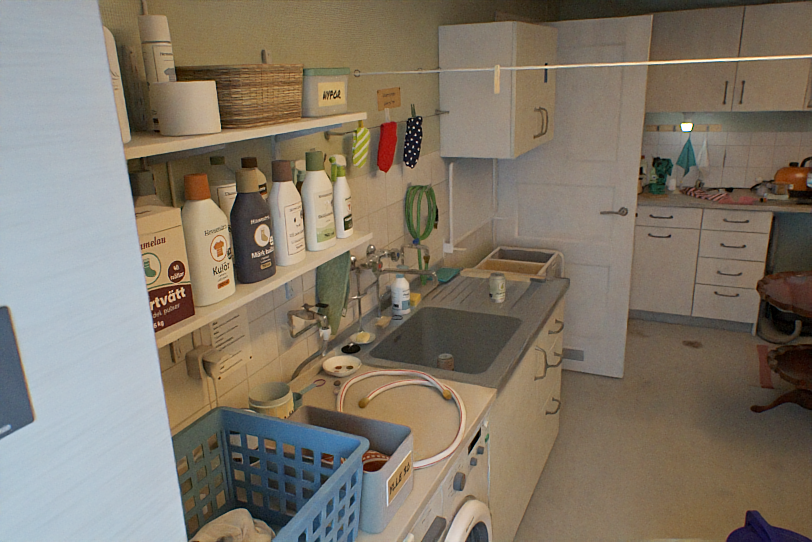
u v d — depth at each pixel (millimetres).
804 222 4583
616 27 3311
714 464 3028
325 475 1280
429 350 2627
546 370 2457
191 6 1496
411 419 1756
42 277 516
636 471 2991
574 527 2645
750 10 4063
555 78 3397
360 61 2223
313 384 1885
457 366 2601
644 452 3133
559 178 3652
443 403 1833
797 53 4028
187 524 1288
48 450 537
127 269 591
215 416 1354
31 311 511
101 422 582
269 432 1319
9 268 491
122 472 610
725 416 3426
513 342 2221
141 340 615
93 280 559
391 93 2452
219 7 1579
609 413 3487
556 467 3037
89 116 540
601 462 3065
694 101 4332
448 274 2944
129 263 593
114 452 599
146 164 1420
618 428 3343
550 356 2736
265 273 1474
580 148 3561
